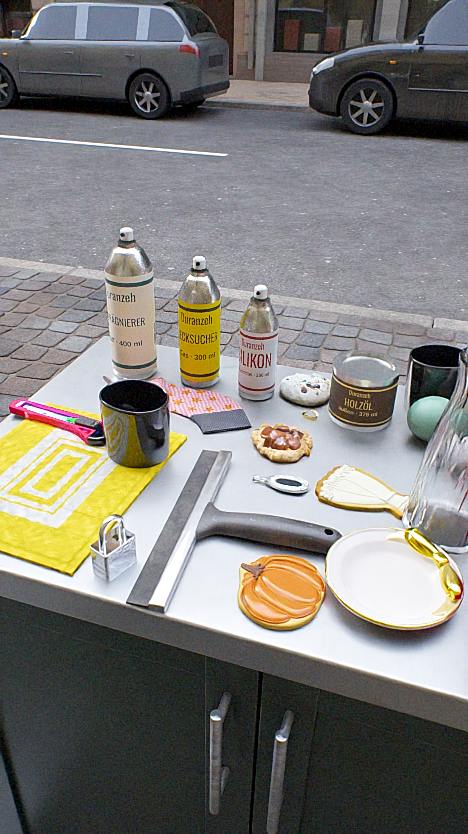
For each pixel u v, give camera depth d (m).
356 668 0.553
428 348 0.912
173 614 0.597
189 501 0.722
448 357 0.916
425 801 0.653
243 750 0.696
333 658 0.560
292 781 0.696
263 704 0.647
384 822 0.693
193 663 0.650
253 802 0.767
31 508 0.712
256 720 0.666
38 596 0.641
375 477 0.770
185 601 0.611
